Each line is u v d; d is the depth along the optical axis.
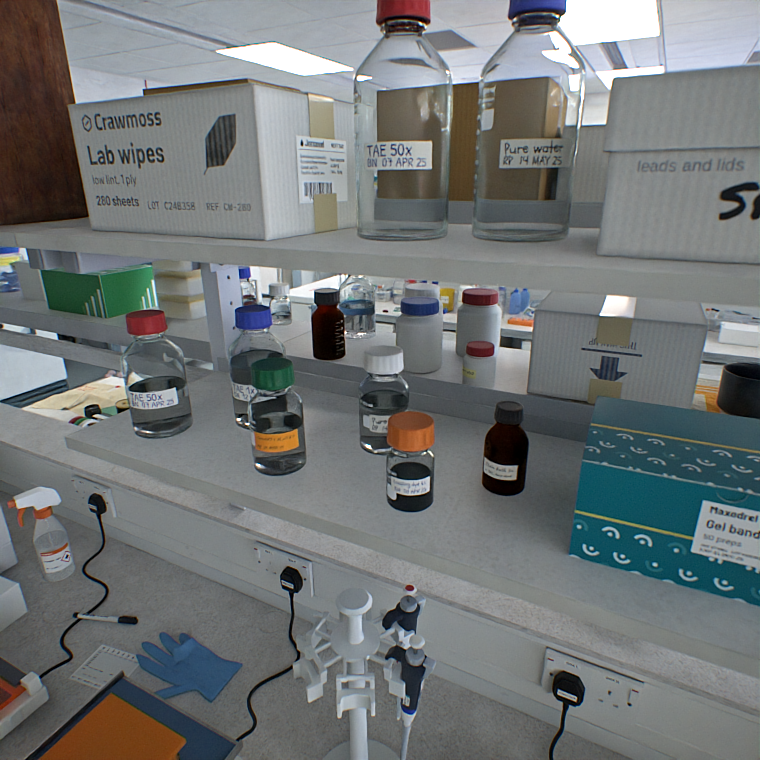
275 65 4.492
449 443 0.761
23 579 1.293
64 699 0.993
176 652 1.076
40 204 0.843
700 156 0.380
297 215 0.600
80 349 1.299
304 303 4.598
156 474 0.714
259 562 1.159
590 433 0.544
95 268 0.738
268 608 1.199
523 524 0.582
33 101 0.816
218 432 0.801
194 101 0.551
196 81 5.182
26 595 1.243
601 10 3.083
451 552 0.540
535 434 0.785
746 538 0.455
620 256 0.426
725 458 0.494
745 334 2.973
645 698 0.834
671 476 0.465
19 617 1.180
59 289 1.525
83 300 1.490
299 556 1.177
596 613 0.471
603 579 0.502
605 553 0.516
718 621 0.453
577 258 0.425
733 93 0.356
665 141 0.383
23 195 0.813
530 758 0.885
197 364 5.546
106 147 0.638
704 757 0.818
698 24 3.383
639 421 0.569
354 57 4.214
